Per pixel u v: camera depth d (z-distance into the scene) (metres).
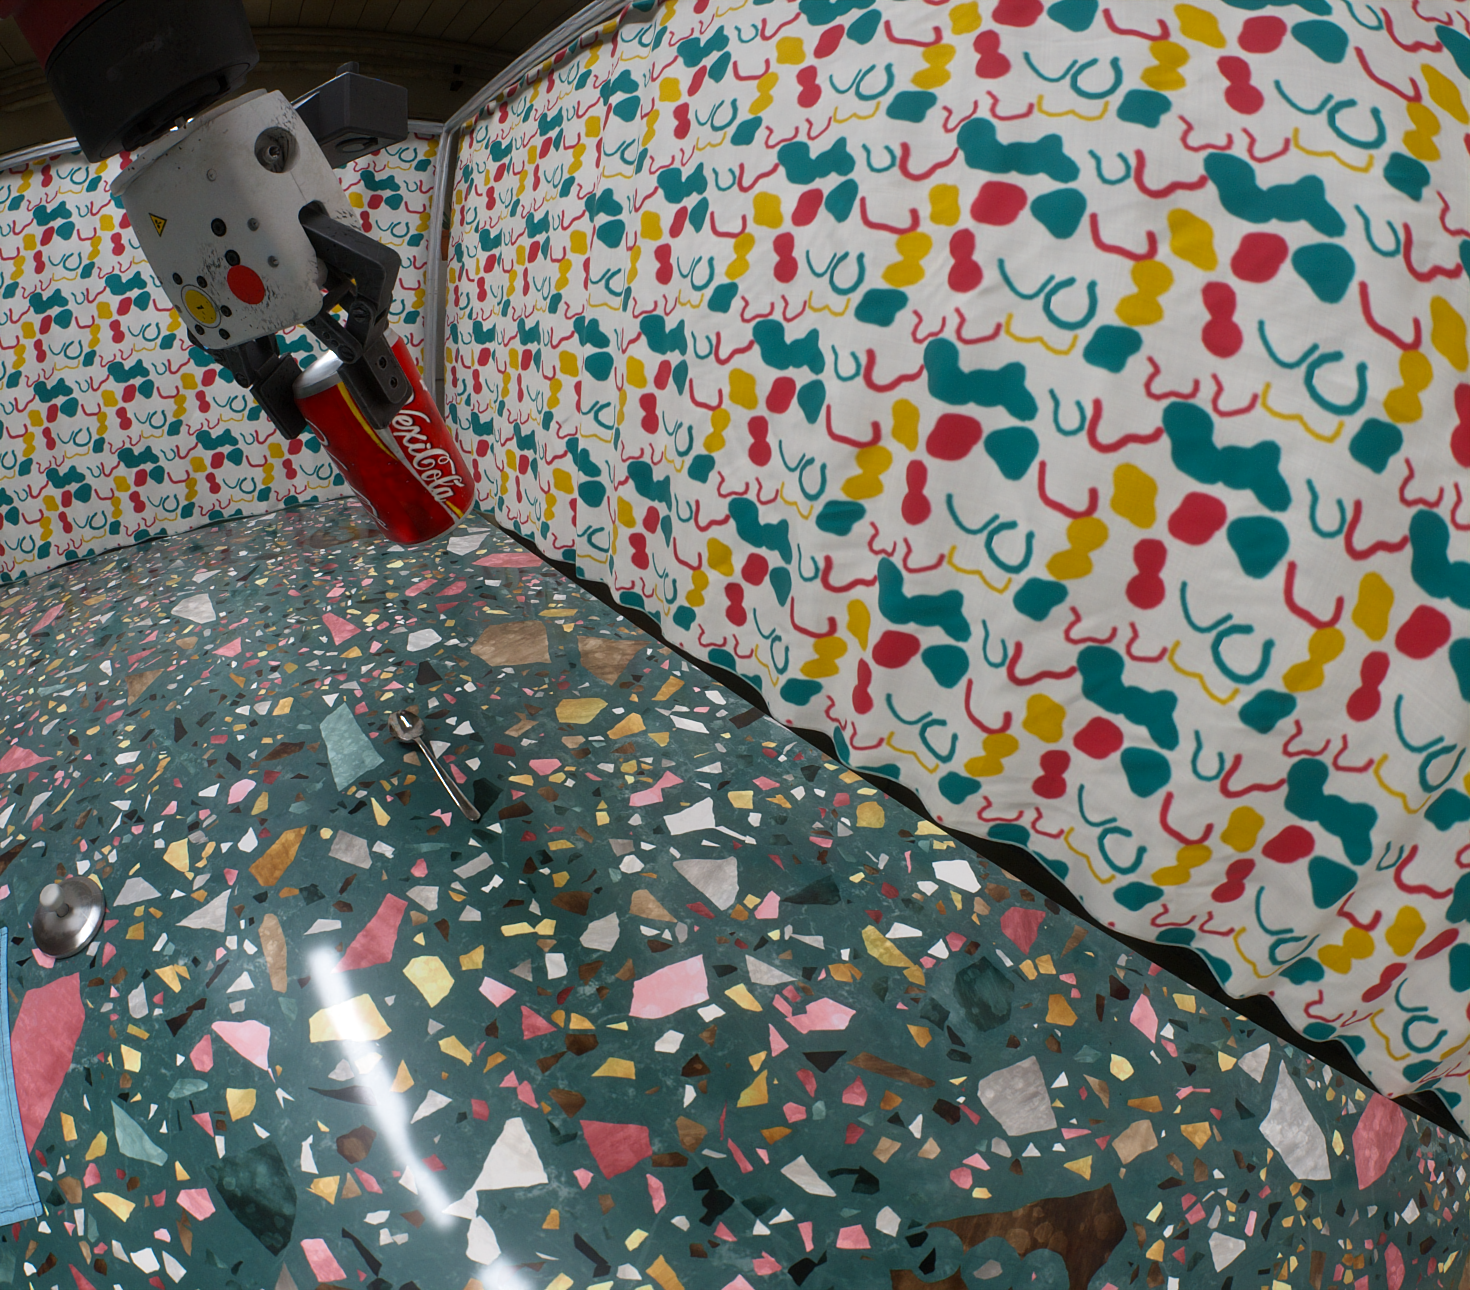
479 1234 0.130
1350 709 0.185
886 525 0.383
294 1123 0.145
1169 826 0.265
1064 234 0.235
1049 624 0.307
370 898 0.271
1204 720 0.246
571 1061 0.215
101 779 0.268
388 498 0.268
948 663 0.374
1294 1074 0.168
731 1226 0.151
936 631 0.372
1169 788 0.266
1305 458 0.176
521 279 0.657
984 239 0.261
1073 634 0.302
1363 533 0.160
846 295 0.336
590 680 0.508
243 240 0.129
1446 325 0.093
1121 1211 0.133
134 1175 0.077
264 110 0.101
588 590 0.917
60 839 0.208
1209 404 0.217
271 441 0.781
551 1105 0.193
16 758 0.239
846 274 0.332
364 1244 0.108
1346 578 0.172
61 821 0.220
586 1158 0.173
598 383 0.589
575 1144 0.178
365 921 0.257
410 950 0.249
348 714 0.410
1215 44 0.116
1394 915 0.153
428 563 0.696
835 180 0.317
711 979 0.268
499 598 0.630
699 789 0.402
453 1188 0.146
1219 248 0.179
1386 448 0.140
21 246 0.272
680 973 0.269
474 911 0.282
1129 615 0.282
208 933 0.212
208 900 0.230
